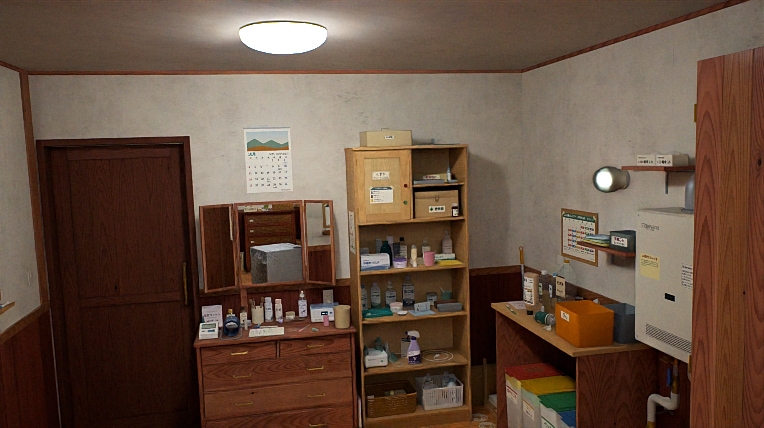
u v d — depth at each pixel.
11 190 3.275
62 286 3.833
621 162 3.164
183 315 4.008
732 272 1.839
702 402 1.994
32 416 3.377
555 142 3.836
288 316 3.936
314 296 4.078
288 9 2.307
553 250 3.938
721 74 1.840
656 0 2.357
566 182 3.728
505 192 4.308
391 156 3.765
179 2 2.154
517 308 3.649
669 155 2.590
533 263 4.232
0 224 3.109
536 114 4.069
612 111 3.218
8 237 3.201
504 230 4.334
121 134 3.734
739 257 1.809
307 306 4.075
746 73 1.748
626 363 2.918
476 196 4.265
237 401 3.606
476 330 4.352
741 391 1.829
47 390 3.634
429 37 2.956
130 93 3.723
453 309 3.974
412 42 3.074
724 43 2.442
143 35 2.691
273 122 3.921
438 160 4.154
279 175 3.951
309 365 3.678
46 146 3.696
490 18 2.579
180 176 3.922
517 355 3.871
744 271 1.793
